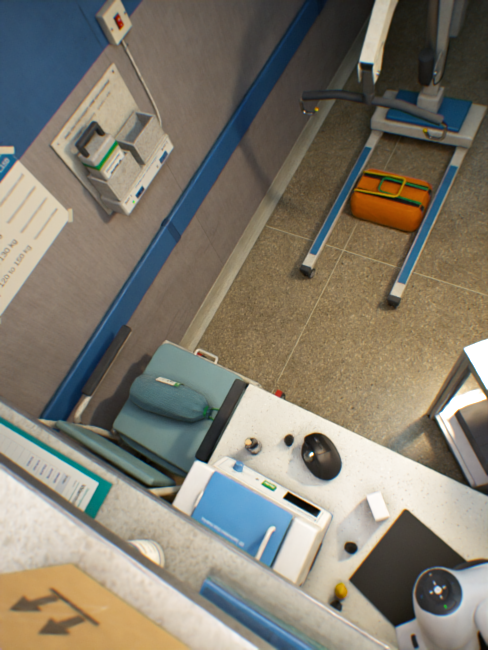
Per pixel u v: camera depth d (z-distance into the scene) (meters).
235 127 2.068
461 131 2.381
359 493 1.199
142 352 2.123
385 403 2.126
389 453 1.221
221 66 1.874
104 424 2.064
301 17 2.227
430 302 2.268
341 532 1.173
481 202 2.419
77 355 1.741
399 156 2.657
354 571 1.132
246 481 1.139
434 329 2.210
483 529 1.104
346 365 2.241
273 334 2.398
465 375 1.423
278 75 2.235
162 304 2.125
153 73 1.565
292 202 2.706
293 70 2.413
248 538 0.961
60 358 1.667
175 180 1.879
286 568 0.930
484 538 1.097
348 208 2.598
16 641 0.272
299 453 1.275
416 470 1.190
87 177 1.455
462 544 1.102
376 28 1.355
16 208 1.294
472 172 2.503
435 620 0.674
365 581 1.115
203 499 1.014
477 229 2.363
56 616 0.320
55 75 1.255
